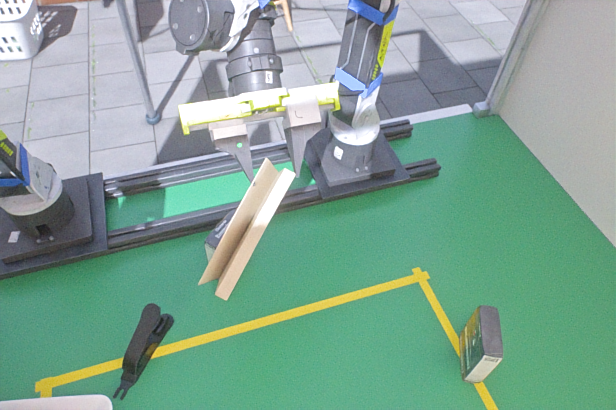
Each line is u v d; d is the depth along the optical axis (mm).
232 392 690
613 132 845
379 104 2529
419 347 749
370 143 892
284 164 993
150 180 907
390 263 847
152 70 2625
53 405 626
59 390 681
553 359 747
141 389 687
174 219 850
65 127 2296
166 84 2551
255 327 757
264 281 811
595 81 857
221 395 687
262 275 819
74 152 2191
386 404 690
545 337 770
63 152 2187
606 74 833
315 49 2839
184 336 741
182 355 722
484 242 888
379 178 931
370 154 921
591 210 930
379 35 704
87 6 3031
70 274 802
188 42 477
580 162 931
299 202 900
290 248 858
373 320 775
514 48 994
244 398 686
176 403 677
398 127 1042
